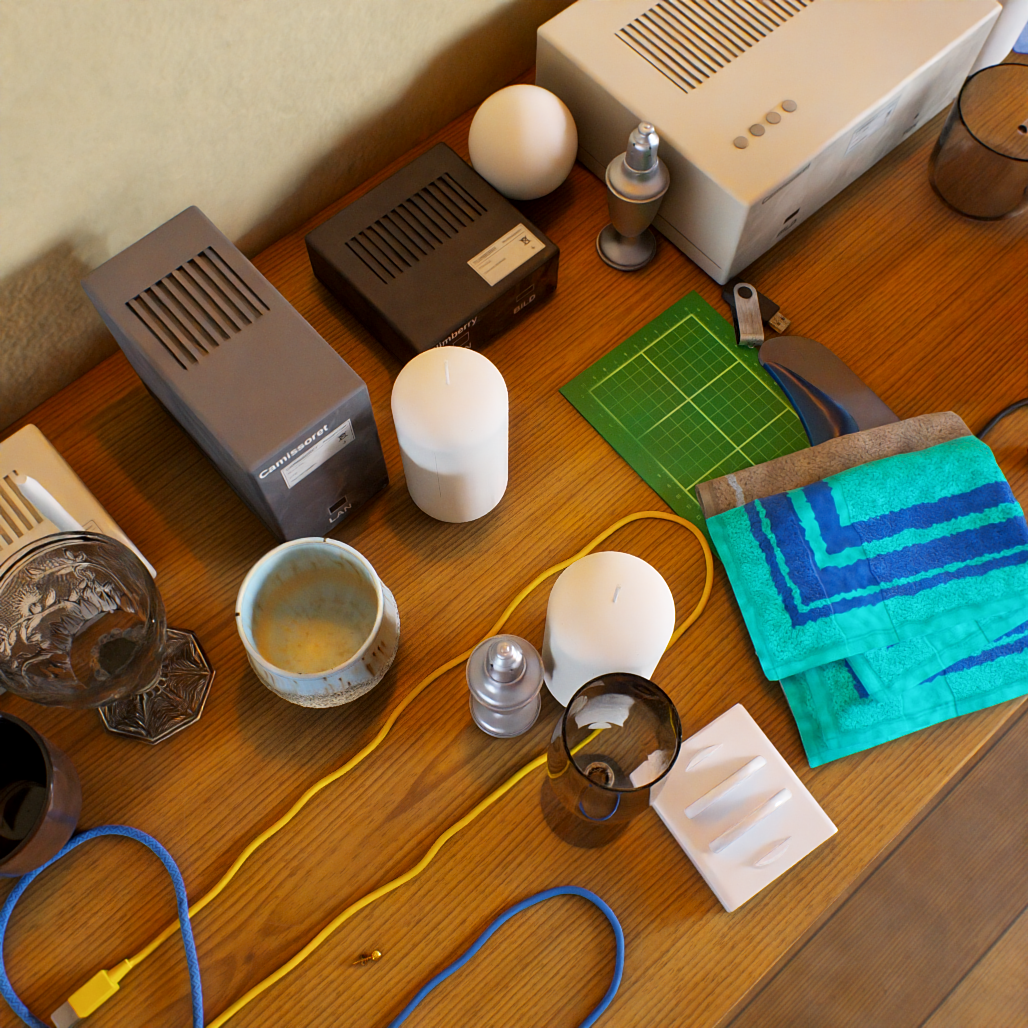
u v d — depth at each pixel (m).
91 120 0.626
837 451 0.722
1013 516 0.692
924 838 1.260
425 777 0.674
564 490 0.748
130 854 0.656
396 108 0.811
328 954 0.635
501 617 0.709
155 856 0.656
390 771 0.675
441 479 0.672
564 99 0.808
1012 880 1.243
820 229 0.831
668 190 0.778
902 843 1.257
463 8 0.782
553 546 0.732
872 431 0.729
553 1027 0.621
